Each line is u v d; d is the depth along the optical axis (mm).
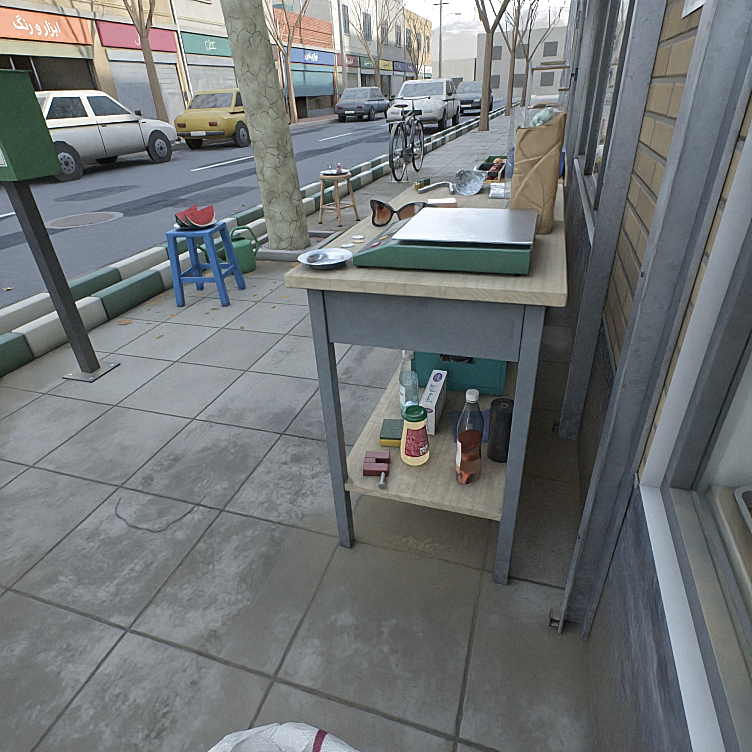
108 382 2219
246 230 4090
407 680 1032
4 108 1680
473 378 1524
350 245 1075
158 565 1322
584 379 1577
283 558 1322
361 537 1372
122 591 1256
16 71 1696
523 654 1068
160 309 2983
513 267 839
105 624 1178
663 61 1034
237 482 1595
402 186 6474
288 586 1245
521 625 1126
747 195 569
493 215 996
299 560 1314
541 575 1238
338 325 988
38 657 1114
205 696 1024
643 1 1082
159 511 1498
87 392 2149
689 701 527
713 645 543
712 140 605
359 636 1121
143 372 2286
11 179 1756
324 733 523
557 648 1076
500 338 892
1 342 2299
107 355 2462
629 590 793
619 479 894
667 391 720
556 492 1487
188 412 1971
